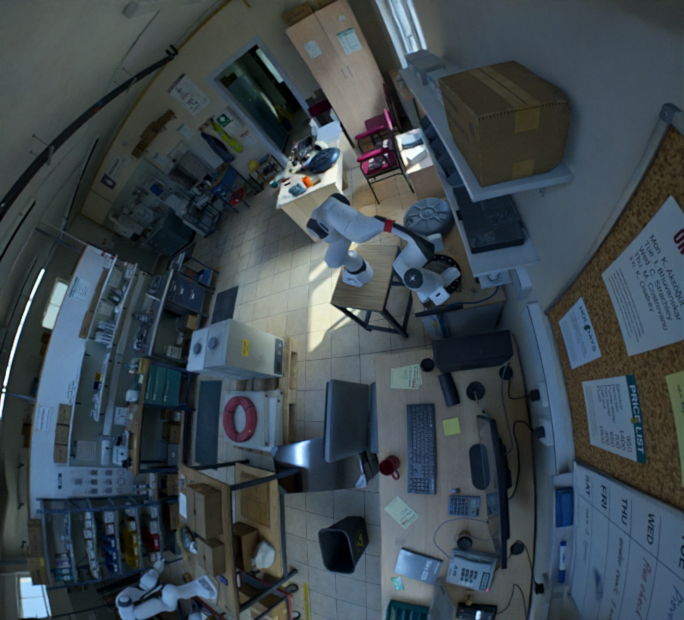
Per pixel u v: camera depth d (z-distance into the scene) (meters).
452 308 1.070
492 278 0.892
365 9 1.728
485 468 0.718
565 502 0.368
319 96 2.851
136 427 2.112
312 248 2.933
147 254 5.922
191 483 1.475
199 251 4.653
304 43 1.909
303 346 2.462
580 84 0.183
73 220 3.826
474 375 1.024
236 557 1.573
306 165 2.309
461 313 1.232
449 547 0.759
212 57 2.082
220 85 2.525
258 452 2.080
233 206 4.193
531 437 0.839
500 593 0.553
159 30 1.097
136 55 1.177
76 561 0.996
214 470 2.424
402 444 1.054
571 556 0.306
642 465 0.177
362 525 1.491
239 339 1.841
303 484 1.572
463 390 1.023
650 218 0.158
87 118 1.064
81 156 1.899
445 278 0.898
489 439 0.628
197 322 3.302
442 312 1.092
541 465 0.687
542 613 0.300
